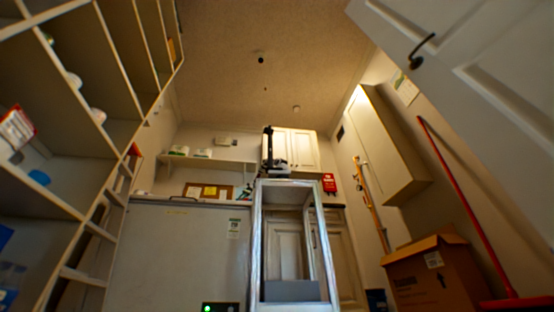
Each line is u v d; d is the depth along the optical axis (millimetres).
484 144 557
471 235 1048
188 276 1209
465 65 667
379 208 1853
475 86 619
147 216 1411
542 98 469
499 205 933
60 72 679
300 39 2105
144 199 1492
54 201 695
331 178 2645
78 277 875
